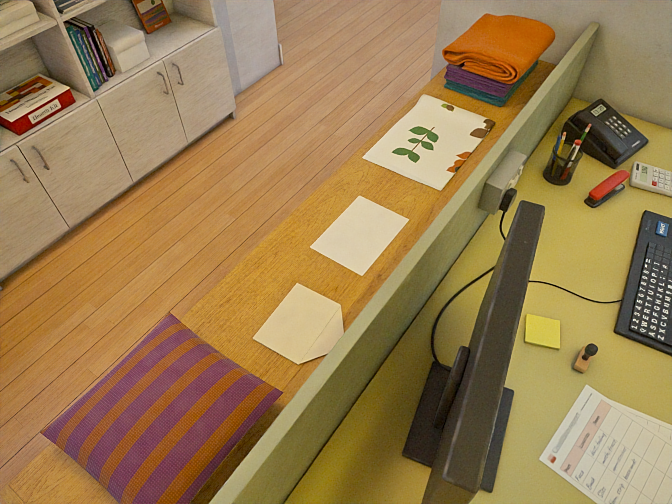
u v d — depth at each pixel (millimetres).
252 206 2476
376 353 1035
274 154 2724
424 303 1223
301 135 2825
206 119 2713
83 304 2122
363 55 3358
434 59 2003
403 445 1010
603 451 996
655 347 1131
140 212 2460
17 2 1814
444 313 1205
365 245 1186
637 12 1496
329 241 1196
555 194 1456
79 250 2311
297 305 1077
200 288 2166
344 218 1242
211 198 2515
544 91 1335
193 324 1056
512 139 1215
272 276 1133
